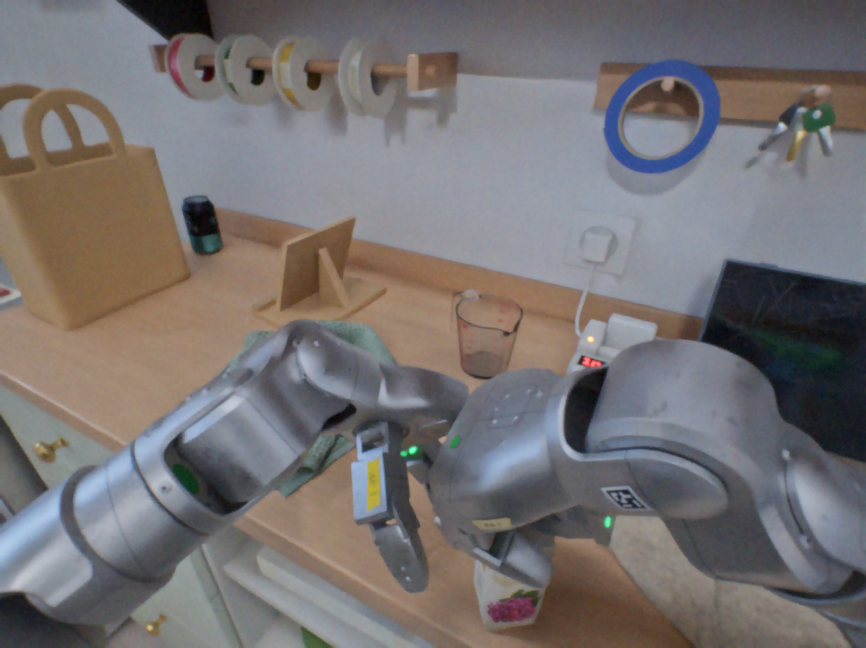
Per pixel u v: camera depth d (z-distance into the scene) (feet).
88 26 3.075
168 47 2.303
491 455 0.679
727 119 1.712
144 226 2.374
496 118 2.103
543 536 0.965
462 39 2.016
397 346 2.129
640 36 1.720
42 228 1.984
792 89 1.547
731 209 1.837
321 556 1.270
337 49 2.313
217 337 2.170
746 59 1.610
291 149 2.746
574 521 0.777
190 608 2.455
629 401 0.508
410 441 1.054
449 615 1.145
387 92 2.059
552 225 2.211
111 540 0.608
